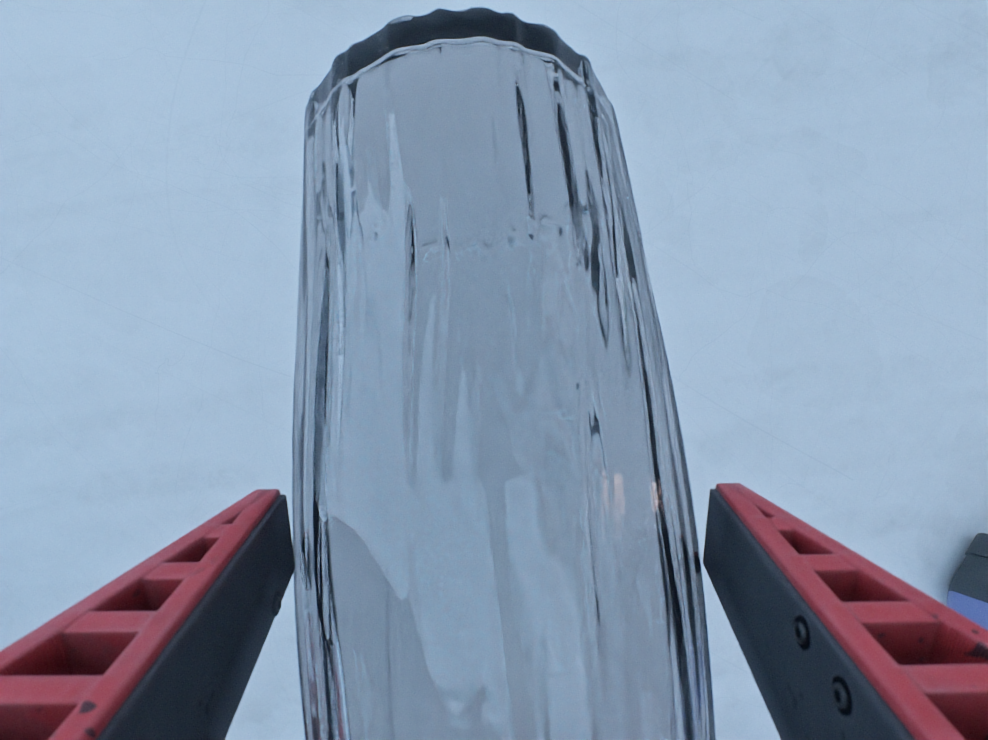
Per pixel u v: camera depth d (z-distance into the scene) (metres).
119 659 0.066
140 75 0.307
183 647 0.071
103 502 0.310
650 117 0.316
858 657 0.065
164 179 0.308
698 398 0.319
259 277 0.311
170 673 0.068
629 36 0.315
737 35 0.316
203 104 0.309
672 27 0.315
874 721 0.060
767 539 0.088
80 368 0.309
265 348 0.311
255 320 0.311
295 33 0.309
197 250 0.310
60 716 0.061
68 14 0.306
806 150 0.318
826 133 0.319
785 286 0.319
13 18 0.305
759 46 0.317
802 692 0.075
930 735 0.055
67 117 0.307
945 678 0.062
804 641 0.074
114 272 0.308
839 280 0.320
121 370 0.309
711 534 0.106
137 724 0.062
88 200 0.307
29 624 0.310
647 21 0.315
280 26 0.309
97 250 0.308
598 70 0.314
